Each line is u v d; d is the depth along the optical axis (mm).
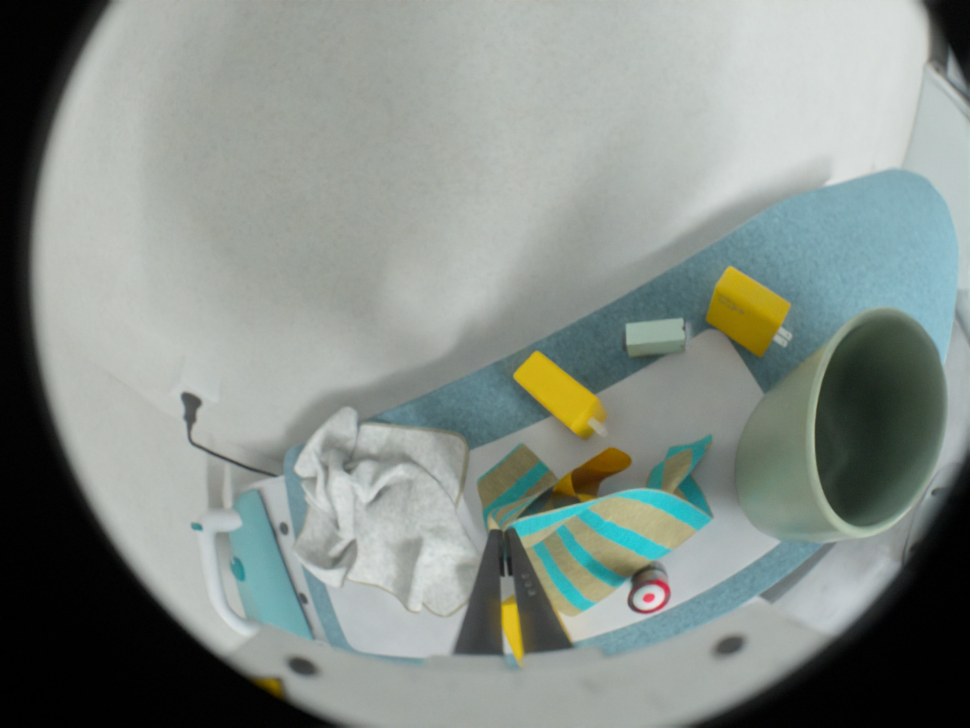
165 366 296
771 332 245
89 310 176
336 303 345
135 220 176
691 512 200
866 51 300
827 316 267
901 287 228
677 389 296
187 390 287
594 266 446
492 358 519
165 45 108
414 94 233
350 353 407
